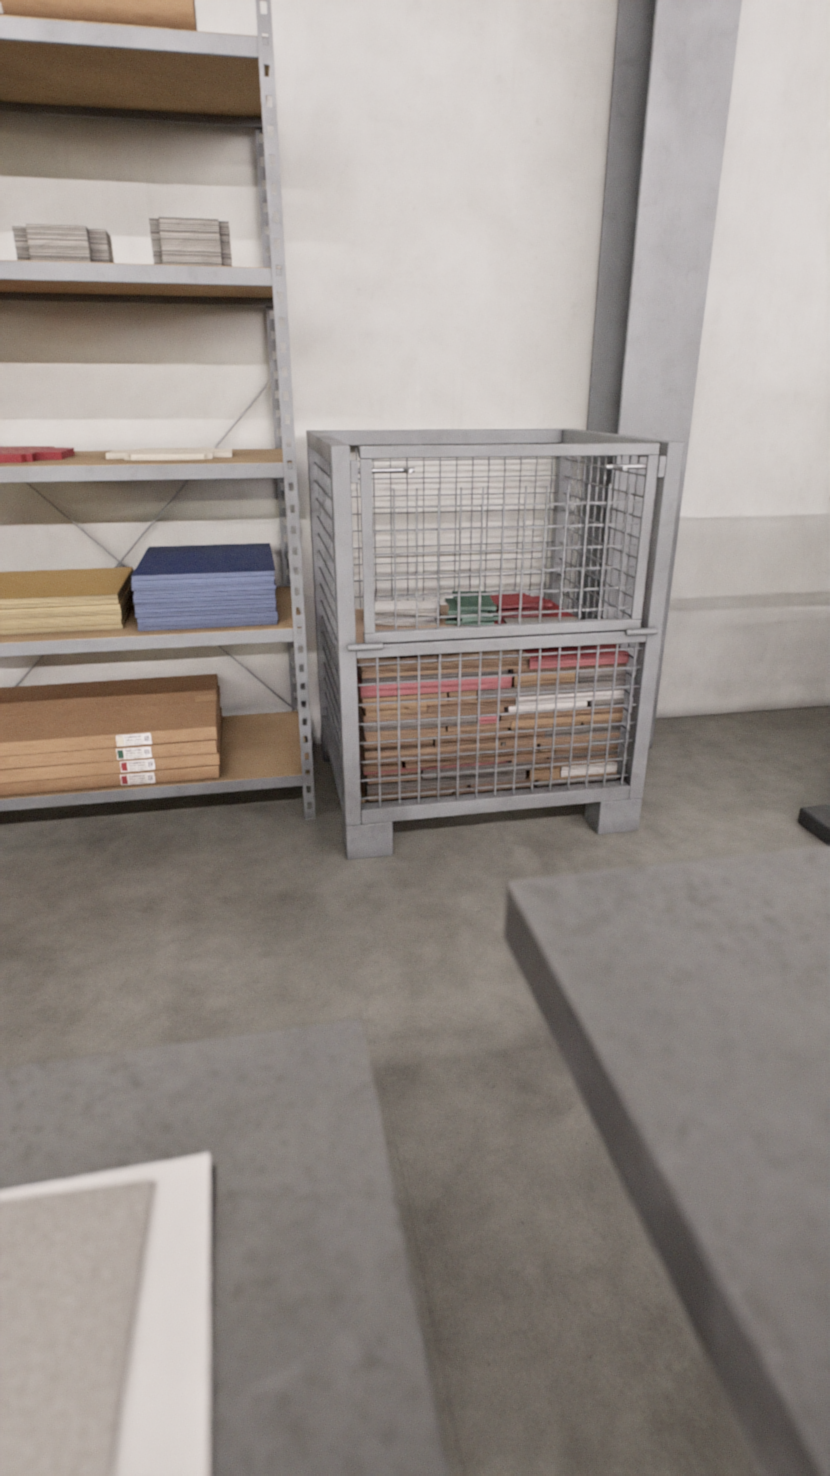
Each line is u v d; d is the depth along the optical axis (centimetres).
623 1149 20.5
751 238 247.1
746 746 281.3
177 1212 24.8
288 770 229.7
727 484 275.2
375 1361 21.3
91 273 173.9
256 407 238.0
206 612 209.6
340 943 180.9
